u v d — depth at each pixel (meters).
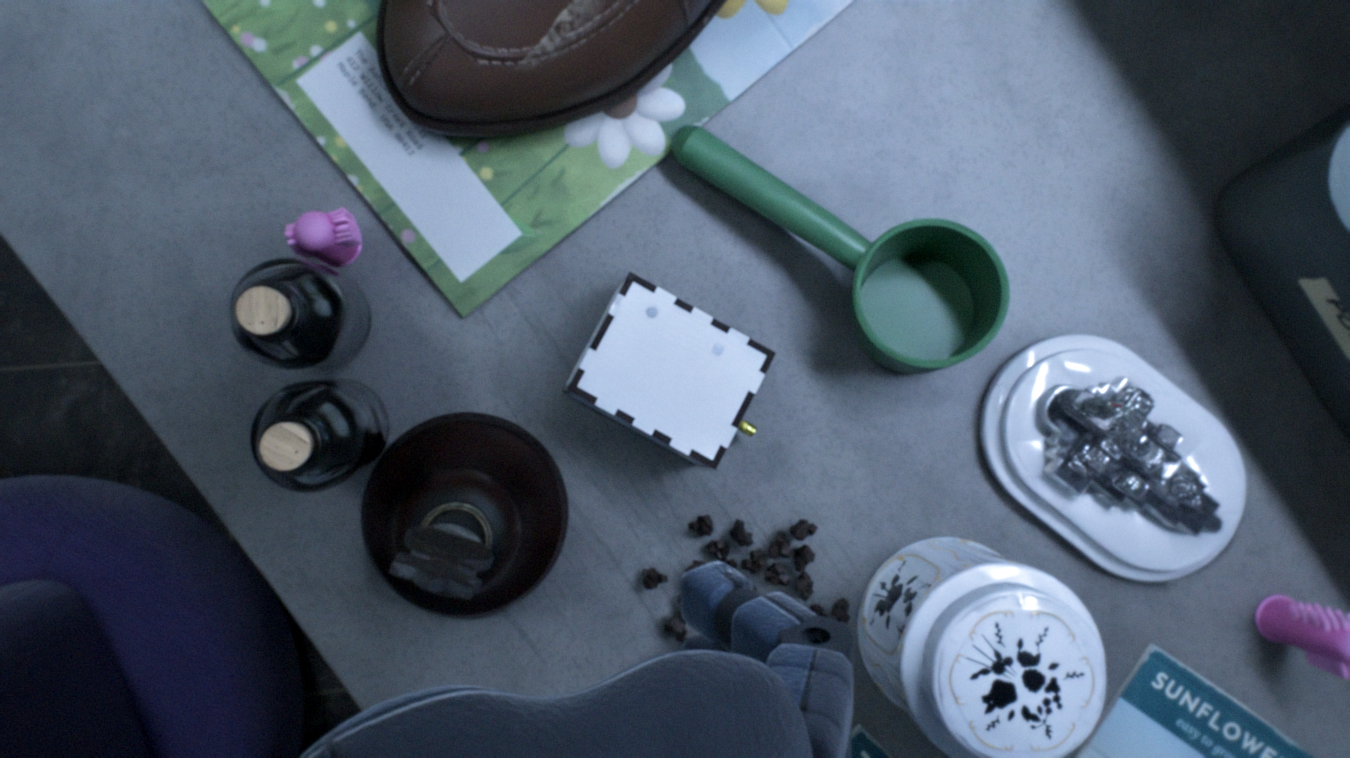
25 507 1.173
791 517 0.480
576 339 0.470
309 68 0.454
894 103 0.482
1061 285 0.490
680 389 0.430
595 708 0.185
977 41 0.485
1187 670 0.495
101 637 1.145
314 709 1.353
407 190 0.458
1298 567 0.502
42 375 1.317
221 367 0.455
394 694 0.464
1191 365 0.496
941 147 0.484
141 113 0.451
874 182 0.482
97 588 1.152
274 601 1.325
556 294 0.468
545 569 0.459
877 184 0.482
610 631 0.473
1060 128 0.489
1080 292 0.491
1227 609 0.499
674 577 0.475
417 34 0.421
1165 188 0.494
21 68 0.447
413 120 0.441
